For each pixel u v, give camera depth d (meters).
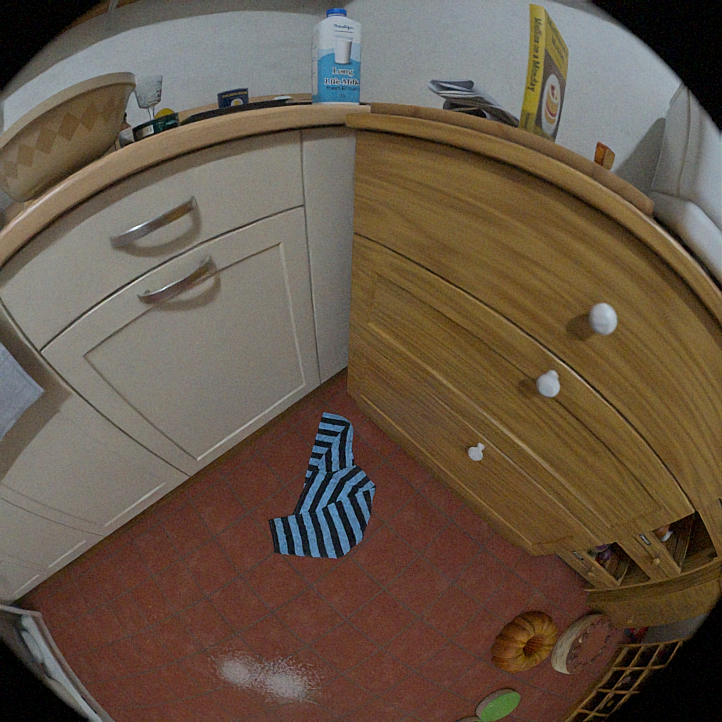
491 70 0.300
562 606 0.484
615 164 0.256
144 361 0.395
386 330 0.546
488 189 0.237
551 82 0.133
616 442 0.244
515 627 0.455
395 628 0.541
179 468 0.620
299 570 0.660
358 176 0.358
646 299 0.153
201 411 0.574
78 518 0.402
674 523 0.282
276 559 0.677
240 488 0.811
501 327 0.332
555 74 0.124
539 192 0.195
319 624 0.552
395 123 0.243
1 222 0.196
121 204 0.223
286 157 0.341
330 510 0.756
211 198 0.312
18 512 0.226
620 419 0.230
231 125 0.237
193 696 0.283
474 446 0.514
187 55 0.280
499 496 0.537
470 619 0.536
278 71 0.477
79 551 0.434
